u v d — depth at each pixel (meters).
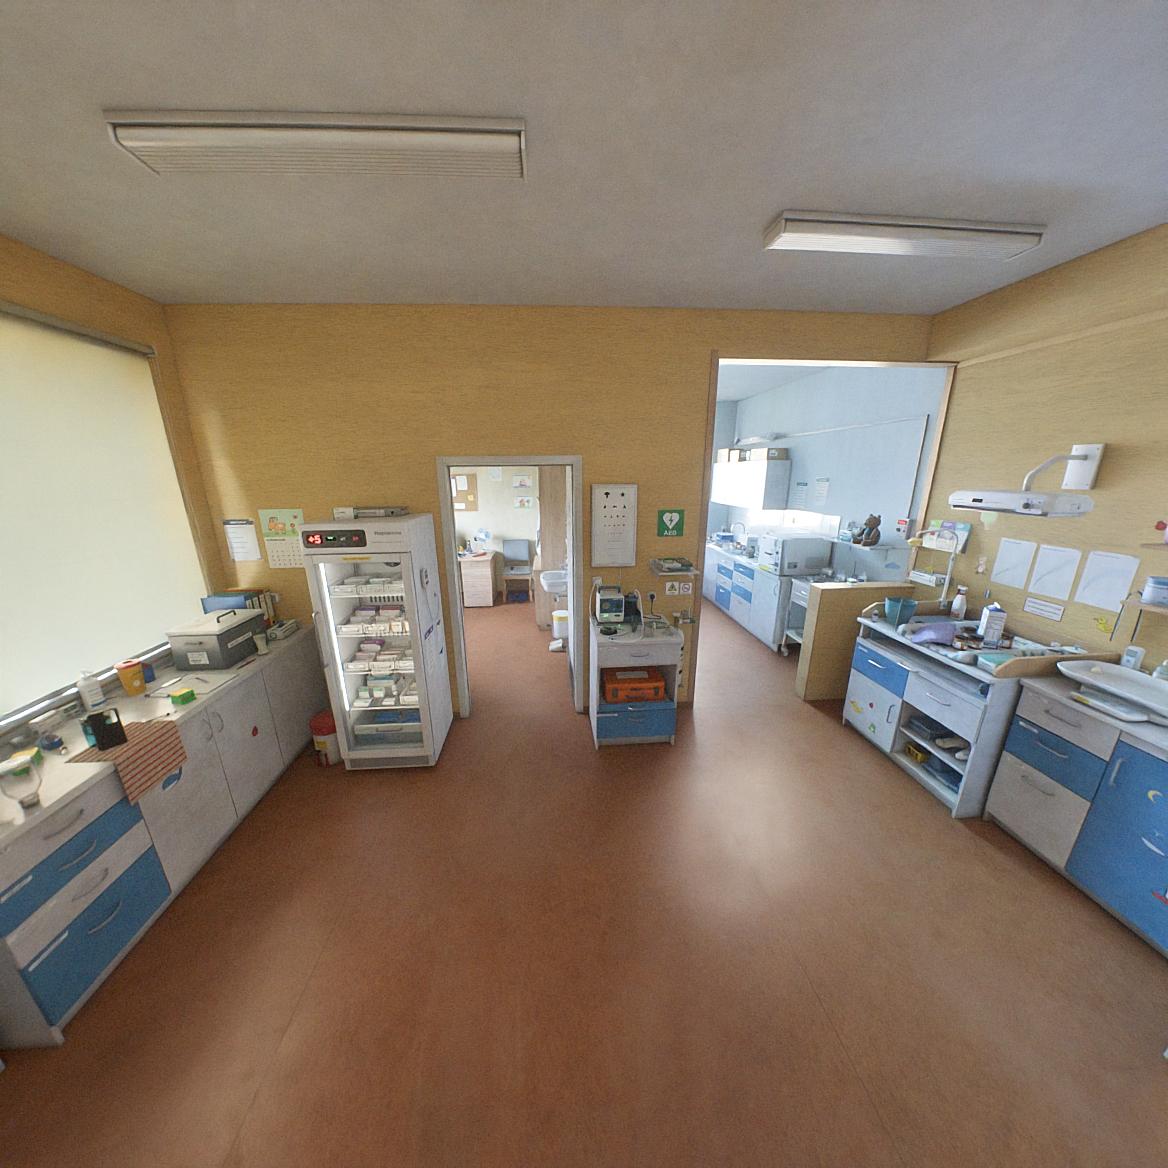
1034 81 1.101
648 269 2.210
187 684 2.221
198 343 2.603
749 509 6.138
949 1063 1.361
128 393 2.301
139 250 1.927
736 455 5.901
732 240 1.929
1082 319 2.076
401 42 1.013
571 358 2.771
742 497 5.679
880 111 1.215
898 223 1.735
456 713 3.417
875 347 2.875
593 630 2.954
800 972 1.639
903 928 1.788
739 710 3.487
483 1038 1.458
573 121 1.260
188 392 2.673
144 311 2.414
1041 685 2.034
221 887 2.011
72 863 1.460
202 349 2.613
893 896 1.927
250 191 1.547
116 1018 1.504
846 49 1.030
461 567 6.080
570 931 1.809
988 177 1.485
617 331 2.745
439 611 3.051
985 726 2.190
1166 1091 1.263
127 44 0.991
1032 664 2.099
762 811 2.441
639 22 0.972
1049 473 2.428
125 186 1.494
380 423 2.802
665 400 2.882
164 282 2.255
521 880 2.044
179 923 1.842
